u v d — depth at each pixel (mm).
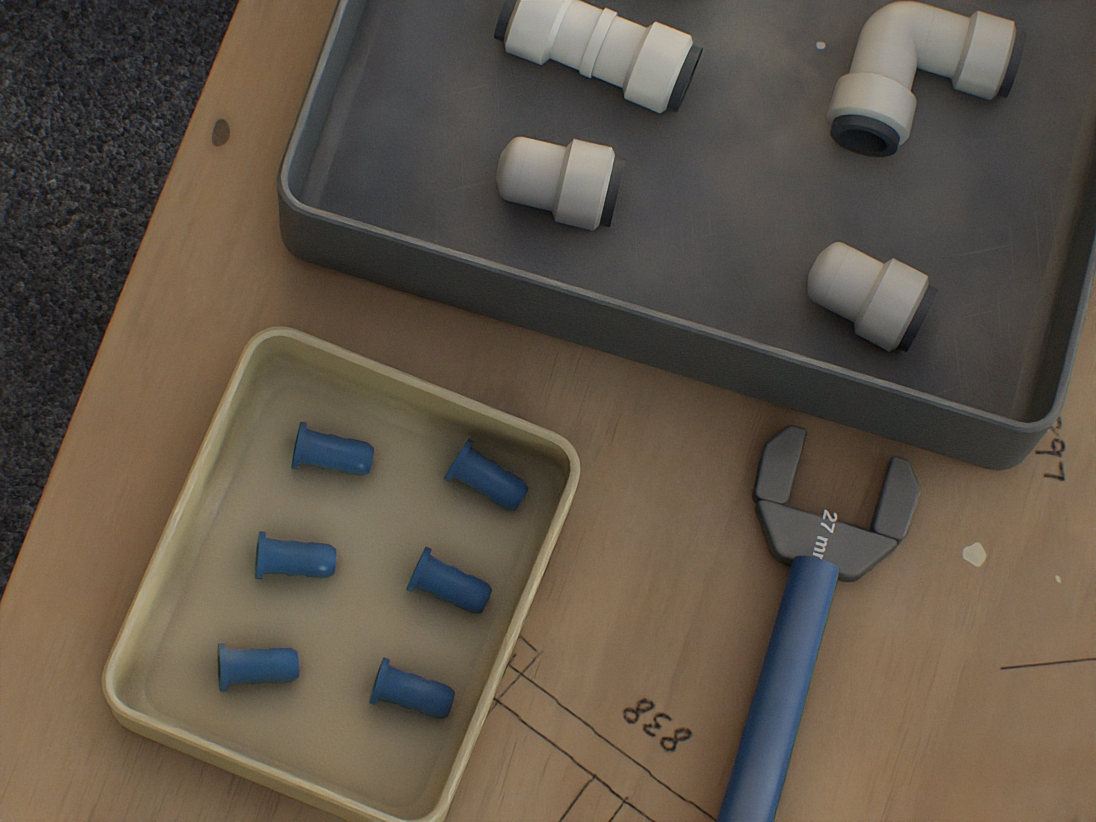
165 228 920
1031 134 948
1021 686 898
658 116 940
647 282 923
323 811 872
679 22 950
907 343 906
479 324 919
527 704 885
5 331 1842
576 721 885
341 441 890
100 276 1857
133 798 868
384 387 894
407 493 898
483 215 926
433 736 877
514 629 861
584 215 908
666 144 937
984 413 869
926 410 876
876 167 940
